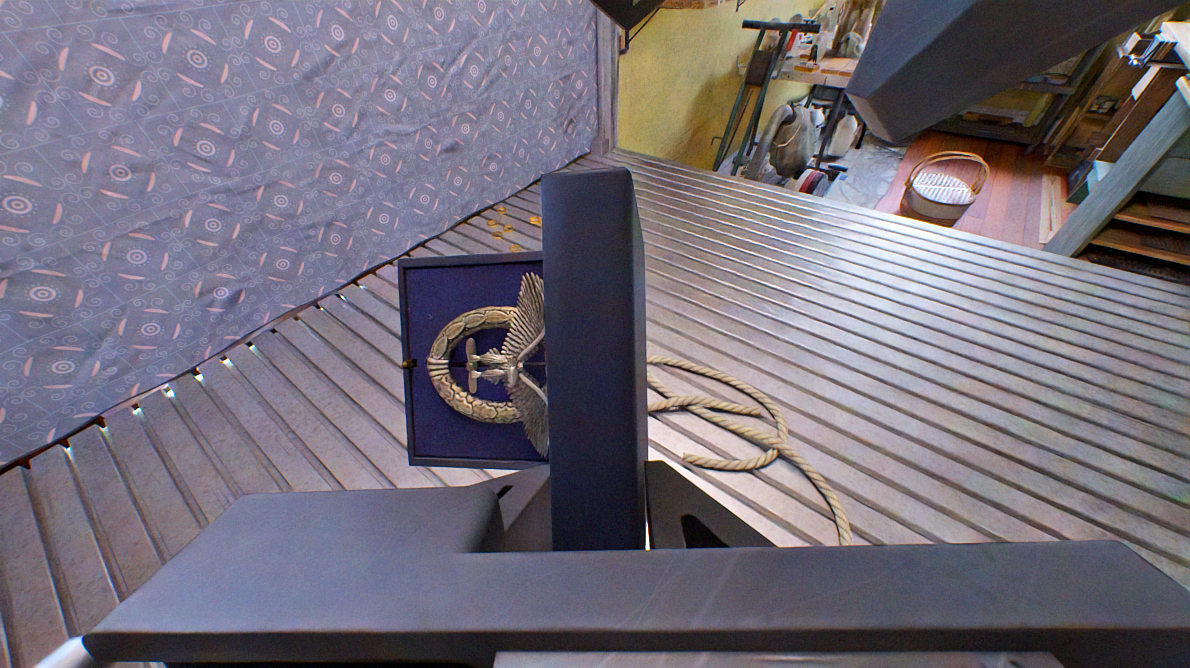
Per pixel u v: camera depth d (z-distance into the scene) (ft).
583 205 0.205
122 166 1.652
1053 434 1.640
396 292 2.478
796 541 1.400
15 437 1.720
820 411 1.761
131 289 1.801
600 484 0.213
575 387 0.211
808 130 6.305
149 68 1.599
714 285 2.398
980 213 8.008
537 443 0.471
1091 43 0.184
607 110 3.650
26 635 1.300
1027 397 1.781
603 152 3.816
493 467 0.496
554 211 0.207
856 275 2.423
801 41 8.114
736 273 2.477
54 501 1.617
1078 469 1.535
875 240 2.655
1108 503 1.445
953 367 1.901
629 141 5.801
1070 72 9.413
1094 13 0.170
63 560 1.457
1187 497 1.448
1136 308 2.120
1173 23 7.221
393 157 2.475
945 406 1.767
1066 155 9.115
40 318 1.639
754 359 1.984
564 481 0.216
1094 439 1.618
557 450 0.215
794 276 2.426
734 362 1.976
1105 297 2.193
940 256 2.504
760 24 6.126
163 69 1.626
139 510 1.597
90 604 1.354
